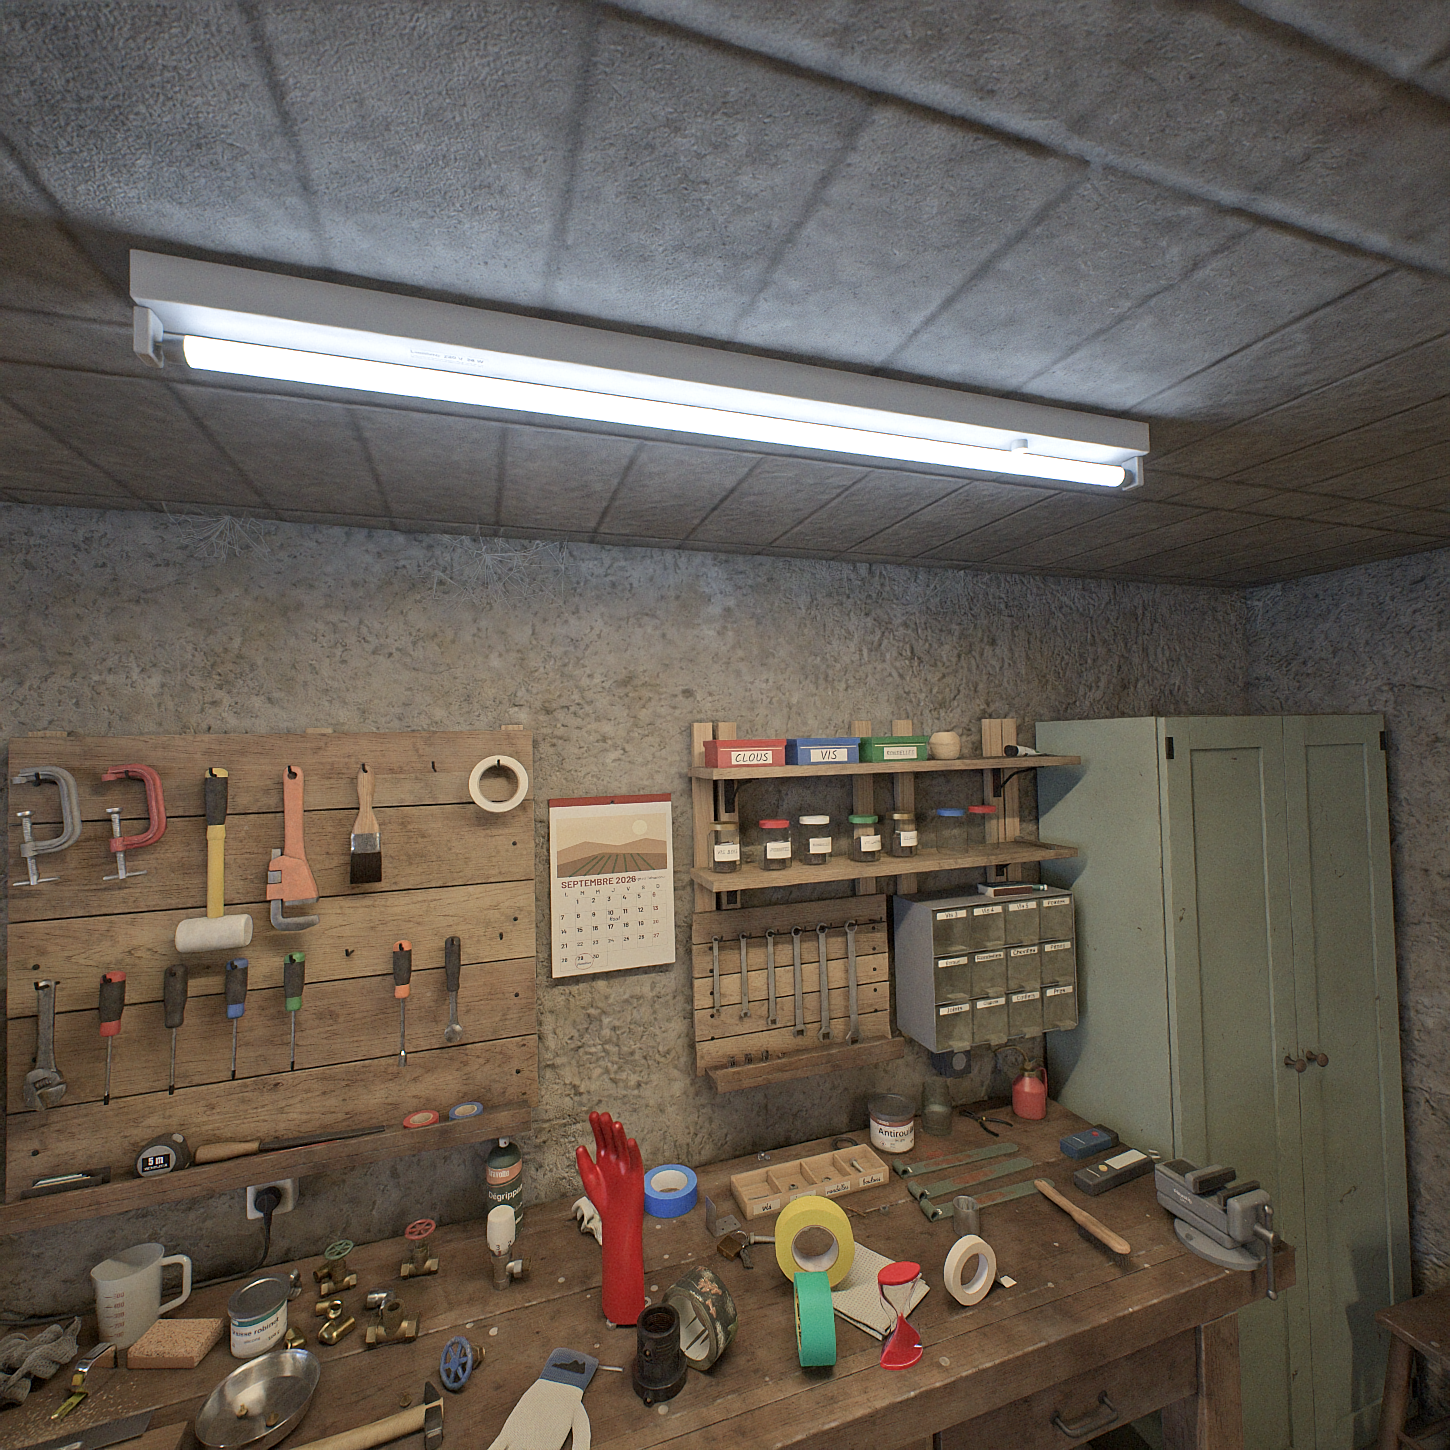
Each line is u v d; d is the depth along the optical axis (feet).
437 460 3.617
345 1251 4.420
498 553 4.963
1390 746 6.231
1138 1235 4.395
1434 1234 5.978
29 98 1.584
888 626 5.957
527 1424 3.207
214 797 4.057
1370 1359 5.735
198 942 3.944
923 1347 3.628
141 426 3.168
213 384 2.824
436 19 1.434
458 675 4.822
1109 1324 3.773
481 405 3.049
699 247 2.110
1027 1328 3.725
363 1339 3.755
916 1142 5.465
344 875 4.402
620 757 5.177
